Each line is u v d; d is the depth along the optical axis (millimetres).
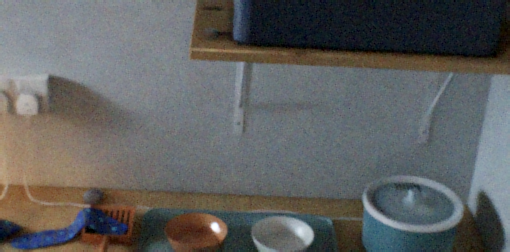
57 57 1907
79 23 1873
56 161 2018
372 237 1830
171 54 1905
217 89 1942
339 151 2010
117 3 1854
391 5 1503
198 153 2011
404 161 2023
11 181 2040
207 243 1850
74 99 1950
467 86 1942
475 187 2021
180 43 1894
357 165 2026
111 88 1939
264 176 2038
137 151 2008
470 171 2035
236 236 1890
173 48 1899
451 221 1777
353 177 2040
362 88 1942
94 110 1962
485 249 1902
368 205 1816
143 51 1902
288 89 1943
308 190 2055
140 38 1889
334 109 1964
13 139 1993
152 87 1939
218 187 2050
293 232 1896
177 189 2052
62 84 1934
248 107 1961
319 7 1503
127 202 1995
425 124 1978
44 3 1854
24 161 2017
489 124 1937
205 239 1863
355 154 2014
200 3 1730
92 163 2021
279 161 2021
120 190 2040
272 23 1516
